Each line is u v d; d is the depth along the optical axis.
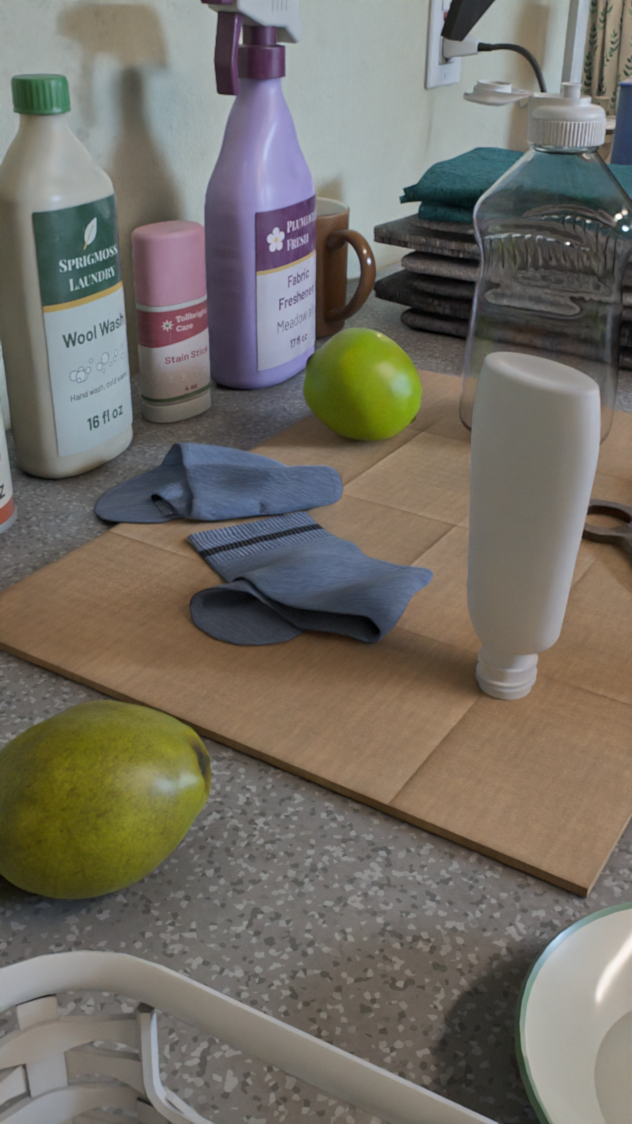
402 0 1.000
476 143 1.207
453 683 0.455
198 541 0.556
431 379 0.780
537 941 0.343
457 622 0.497
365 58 0.973
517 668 0.439
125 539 0.563
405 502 0.605
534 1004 0.298
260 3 0.672
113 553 0.550
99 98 0.717
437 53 1.069
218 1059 0.305
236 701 0.443
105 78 0.717
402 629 0.491
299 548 0.545
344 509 0.596
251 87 0.703
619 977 0.317
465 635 0.488
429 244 0.861
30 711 0.443
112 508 0.596
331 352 0.644
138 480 0.630
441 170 0.844
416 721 0.433
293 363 0.785
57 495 0.618
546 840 0.375
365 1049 0.308
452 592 0.520
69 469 0.633
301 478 0.583
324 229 0.828
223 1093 0.296
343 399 0.640
